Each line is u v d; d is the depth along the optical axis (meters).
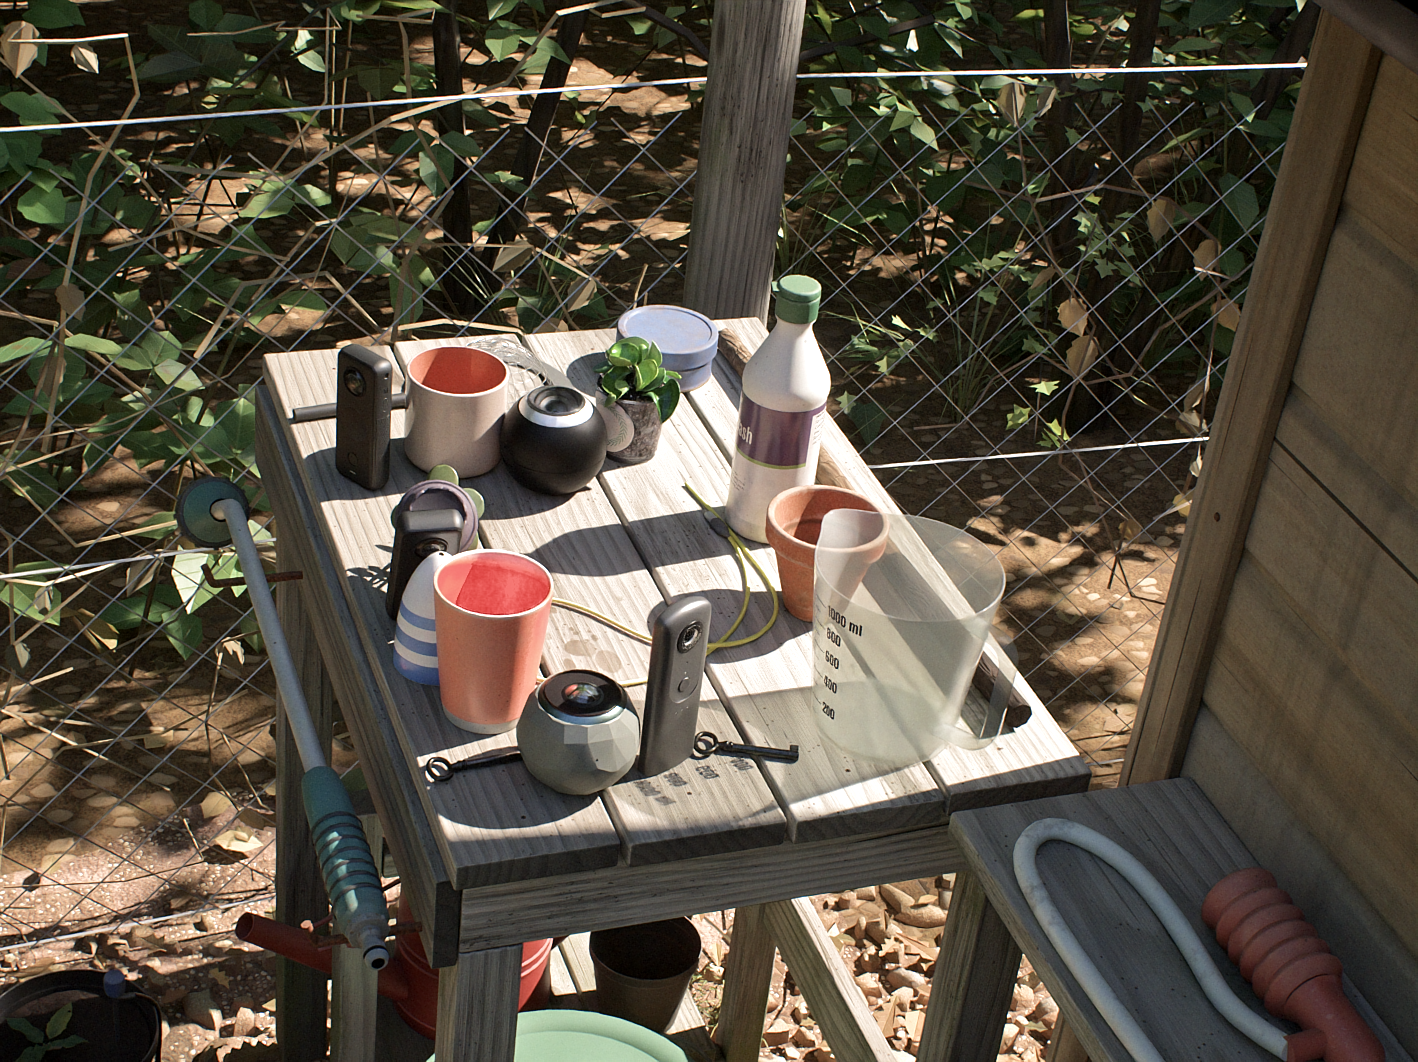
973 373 3.481
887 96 3.695
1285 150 1.362
